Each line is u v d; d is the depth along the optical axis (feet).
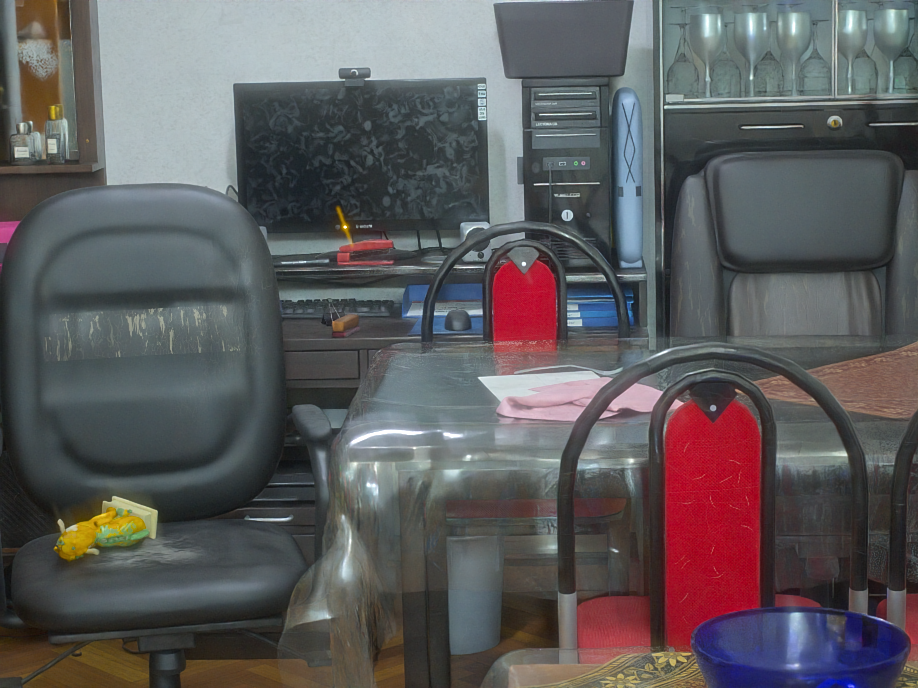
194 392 13.151
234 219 13.182
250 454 13.222
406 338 15.066
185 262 13.108
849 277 14.613
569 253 15.172
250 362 13.193
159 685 12.692
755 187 14.455
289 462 16.089
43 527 15.730
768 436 9.745
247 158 16.096
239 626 12.137
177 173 16.773
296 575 12.159
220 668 15.429
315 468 12.404
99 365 13.035
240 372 13.212
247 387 13.202
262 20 16.542
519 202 16.677
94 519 12.525
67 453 13.034
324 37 16.540
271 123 16.043
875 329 14.615
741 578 9.928
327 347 15.104
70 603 11.768
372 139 16.025
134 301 13.097
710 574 9.930
